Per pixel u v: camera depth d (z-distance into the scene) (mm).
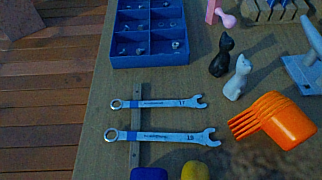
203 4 709
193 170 360
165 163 411
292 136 363
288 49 569
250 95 491
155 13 653
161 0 724
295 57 538
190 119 463
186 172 364
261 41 592
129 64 546
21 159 1261
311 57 501
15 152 1289
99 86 530
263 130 440
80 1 2222
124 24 663
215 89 506
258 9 616
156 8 639
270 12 597
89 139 449
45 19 2071
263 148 418
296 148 414
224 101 485
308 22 508
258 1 618
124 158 421
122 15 656
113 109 463
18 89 1575
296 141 360
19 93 1553
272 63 543
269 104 394
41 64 1713
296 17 612
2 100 1524
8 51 1826
